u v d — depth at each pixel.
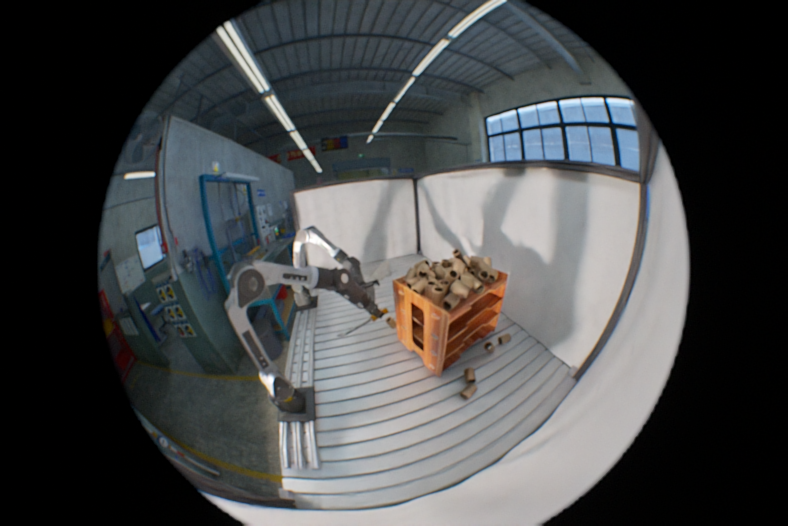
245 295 0.259
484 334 0.624
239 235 1.925
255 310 2.090
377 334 0.736
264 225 2.346
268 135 5.395
